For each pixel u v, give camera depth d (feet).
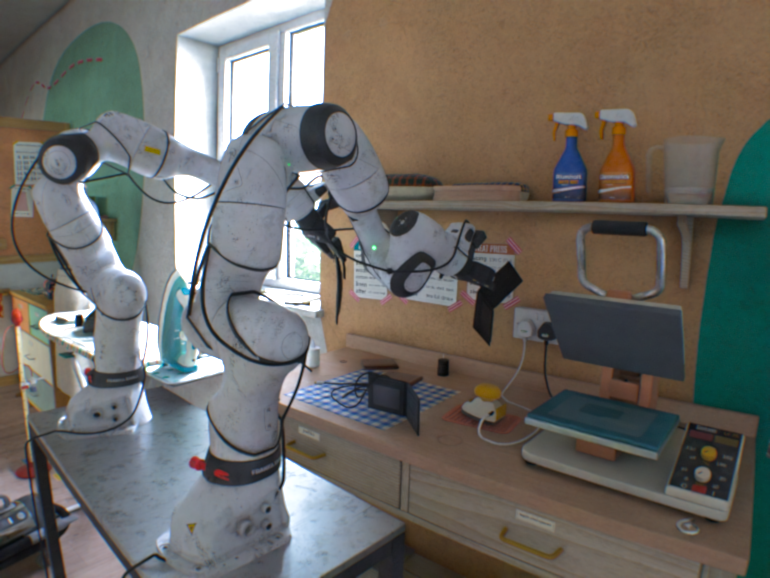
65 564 5.793
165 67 8.279
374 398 4.015
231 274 2.459
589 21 3.997
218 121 8.663
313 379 4.776
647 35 3.724
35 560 5.785
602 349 3.187
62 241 3.443
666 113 3.711
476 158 4.802
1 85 15.570
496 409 3.714
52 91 12.062
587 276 4.239
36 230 10.885
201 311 2.482
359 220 3.490
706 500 2.412
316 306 6.493
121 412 3.759
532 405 4.195
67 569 5.706
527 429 3.694
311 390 4.455
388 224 5.332
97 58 10.109
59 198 3.344
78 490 2.893
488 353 4.906
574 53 4.111
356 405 3.956
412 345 5.478
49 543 4.027
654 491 2.589
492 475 2.999
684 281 3.678
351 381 4.737
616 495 2.740
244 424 2.430
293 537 2.565
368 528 2.671
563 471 2.938
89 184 10.707
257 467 2.474
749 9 3.234
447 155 4.999
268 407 2.483
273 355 2.227
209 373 4.793
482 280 3.731
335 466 3.896
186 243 8.608
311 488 3.073
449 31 4.845
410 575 5.065
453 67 4.859
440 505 3.292
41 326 6.297
